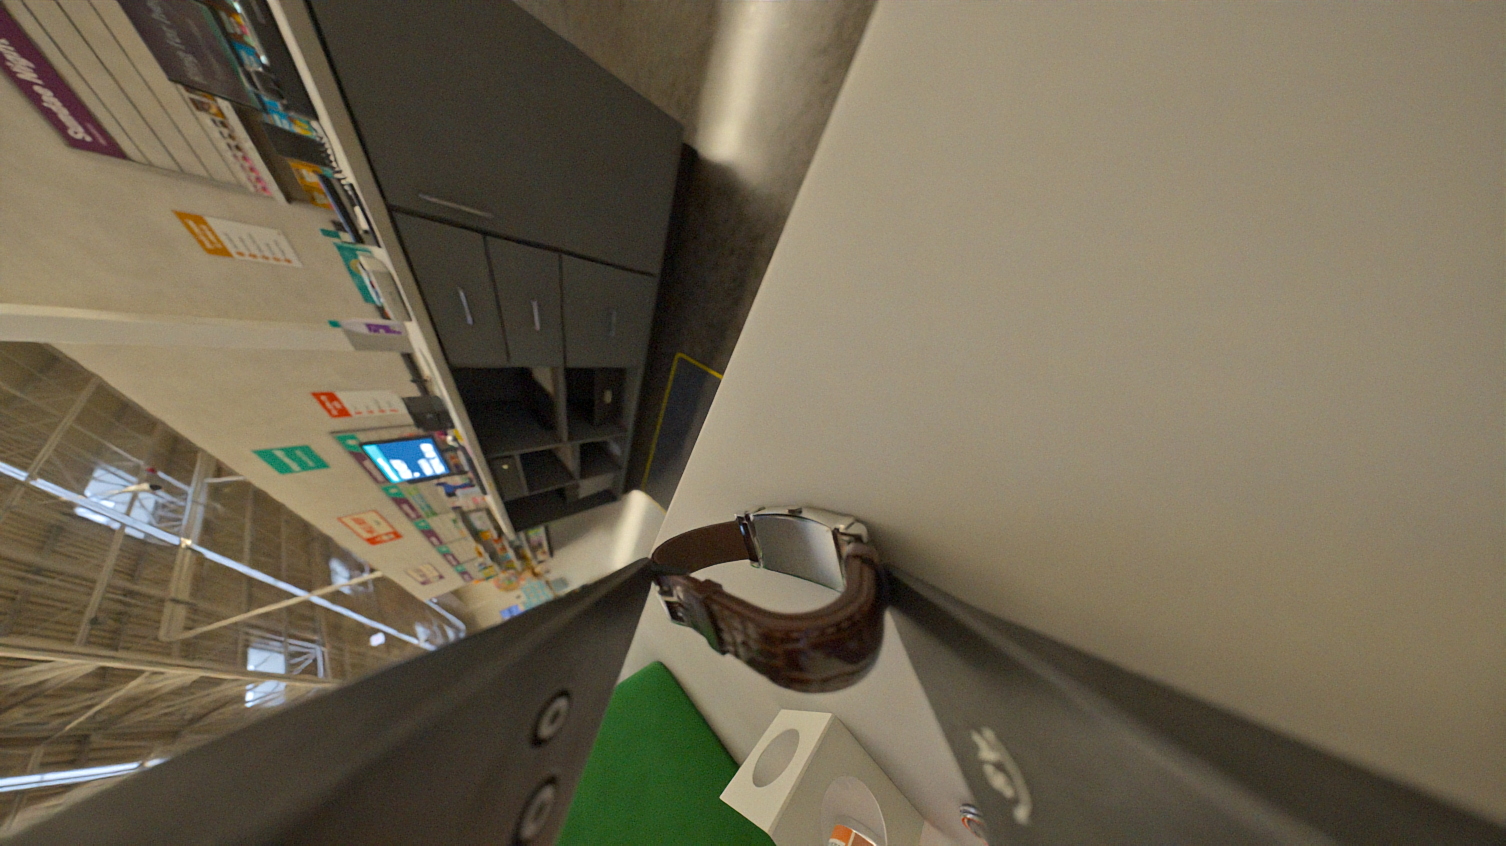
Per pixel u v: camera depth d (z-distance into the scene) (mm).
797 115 784
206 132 1784
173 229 1956
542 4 1245
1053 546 58
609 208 934
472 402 1687
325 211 2237
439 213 738
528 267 927
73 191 1709
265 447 3058
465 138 678
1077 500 54
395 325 1220
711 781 241
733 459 115
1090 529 54
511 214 815
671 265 1258
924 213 54
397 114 608
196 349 2361
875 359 68
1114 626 57
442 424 1386
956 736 50
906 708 100
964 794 97
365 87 568
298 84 607
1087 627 59
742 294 1093
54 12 1400
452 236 782
